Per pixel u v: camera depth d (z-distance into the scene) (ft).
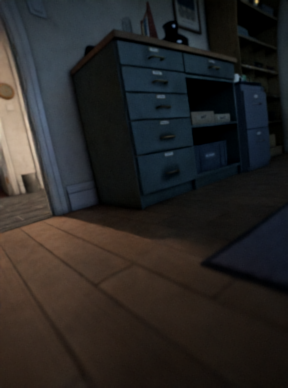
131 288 1.809
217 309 1.430
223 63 5.517
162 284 1.793
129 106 3.838
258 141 6.507
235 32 7.144
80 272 2.211
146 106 4.068
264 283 1.584
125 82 3.767
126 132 3.969
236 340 1.178
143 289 1.770
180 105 4.621
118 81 3.784
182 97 4.647
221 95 6.254
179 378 1.029
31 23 4.433
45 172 4.744
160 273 1.954
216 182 5.667
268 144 7.050
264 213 2.971
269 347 1.106
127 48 3.758
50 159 4.733
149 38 3.960
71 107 5.015
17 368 1.243
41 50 4.552
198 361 1.106
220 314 1.383
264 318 1.288
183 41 5.121
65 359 1.231
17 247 3.251
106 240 2.946
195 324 1.340
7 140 10.642
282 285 1.521
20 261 2.719
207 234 2.603
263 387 0.953
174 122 4.535
